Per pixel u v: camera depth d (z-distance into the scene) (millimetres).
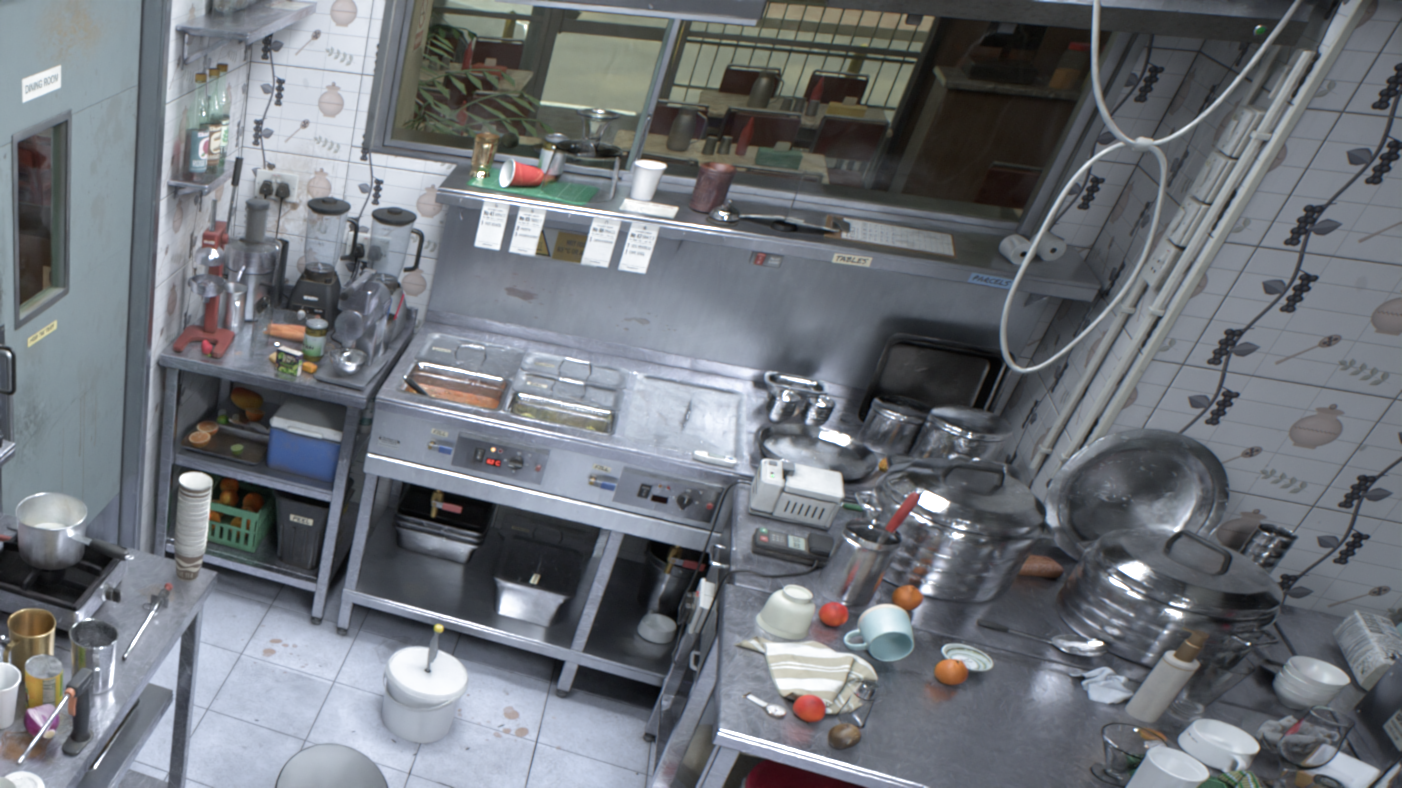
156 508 4258
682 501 3273
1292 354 2546
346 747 2900
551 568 3811
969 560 2625
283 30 3750
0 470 2951
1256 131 2414
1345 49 2267
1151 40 2889
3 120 2622
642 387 3611
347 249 4004
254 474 3931
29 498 2559
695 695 2857
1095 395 2859
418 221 3886
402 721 3593
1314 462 2630
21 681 2385
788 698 2377
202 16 3335
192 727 3651
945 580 2665
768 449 3195
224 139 3545
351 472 4259
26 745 2226
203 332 3863
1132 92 2955
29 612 2381
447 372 3685
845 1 2599
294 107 3863
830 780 2746
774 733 2298
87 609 2504
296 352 3624
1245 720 2369
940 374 3405
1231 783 2193
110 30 2980
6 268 2827
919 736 2302
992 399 3302
